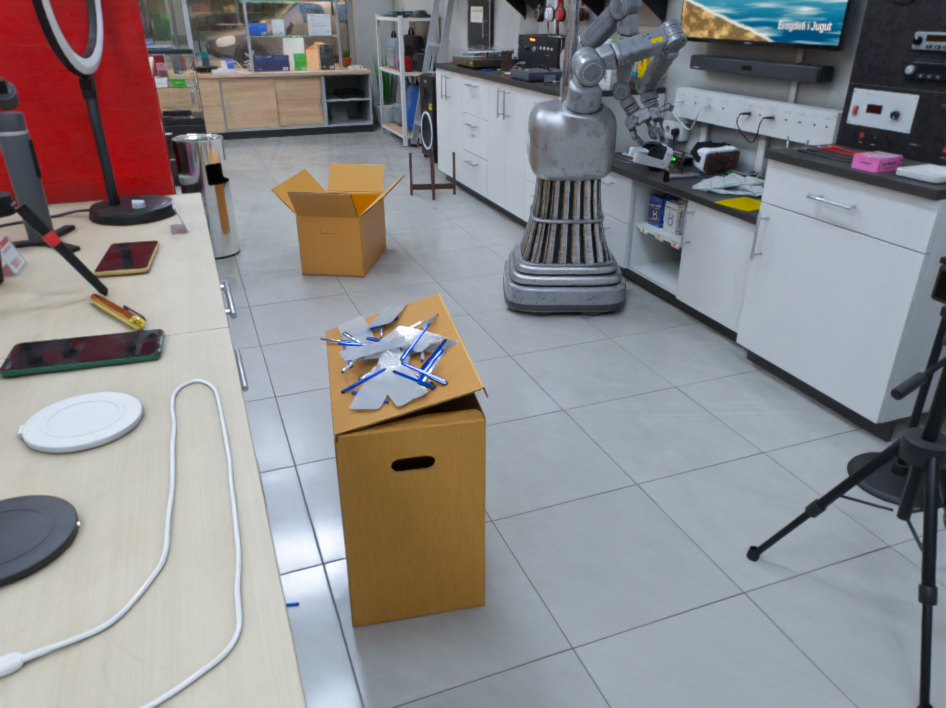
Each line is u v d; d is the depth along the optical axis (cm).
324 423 239.0
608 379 266.3
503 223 455.4
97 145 126.5
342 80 799.1
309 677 149.2
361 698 144.9
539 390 258.8
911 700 144.6
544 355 284.7
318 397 254.8
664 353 286.0
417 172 593.3
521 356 283.9
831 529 190.6
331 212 350.4
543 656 153.7
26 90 131.5
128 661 43.0
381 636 158.7
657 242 351.6
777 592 170.4
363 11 781.9
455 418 144.4
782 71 289.9
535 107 304.6
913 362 216.5
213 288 98.8
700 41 329.4
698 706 143.0
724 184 293.6
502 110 435.5
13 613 46.4
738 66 311.8
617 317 318.9
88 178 140.7
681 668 151.1
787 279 246.7
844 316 227.1
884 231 209.3
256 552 51.3
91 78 122.3
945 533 189.4
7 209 87.9
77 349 79.3
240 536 52.9
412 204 498.9
